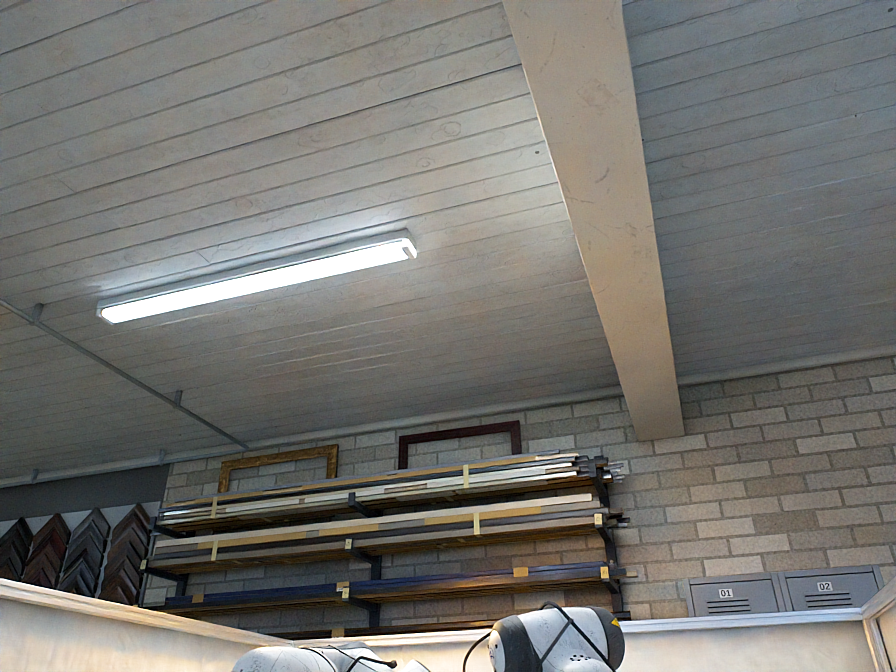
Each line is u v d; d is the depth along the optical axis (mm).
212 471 3814
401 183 2041
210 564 3290
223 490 3702
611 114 1466
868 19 1591
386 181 2038
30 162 1949
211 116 1813
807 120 1853
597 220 1768
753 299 2618
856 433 2839
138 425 3585
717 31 1613
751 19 1587
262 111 1805
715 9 1564
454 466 3042
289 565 3395
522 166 1986
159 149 1914
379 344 2879
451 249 2322
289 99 1768
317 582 3305
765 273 2471
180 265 2380
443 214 2165
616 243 1852
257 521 3394
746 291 2569
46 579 3790
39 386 3178
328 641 2355
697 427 3061
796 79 1739
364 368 3066
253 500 3303
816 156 1968
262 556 3160
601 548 2954
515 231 2246
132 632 1773
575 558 2970
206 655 2019
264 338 2824
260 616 3319
